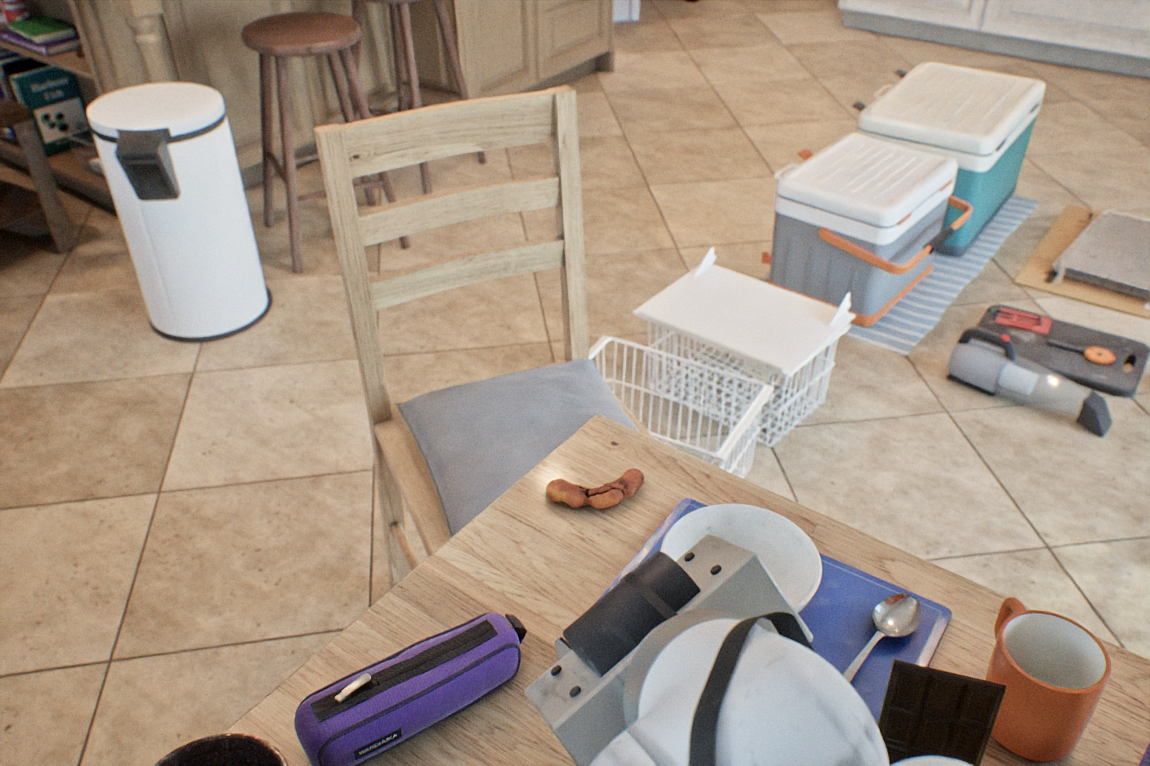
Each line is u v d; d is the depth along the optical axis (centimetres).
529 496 112.5
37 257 311.7
